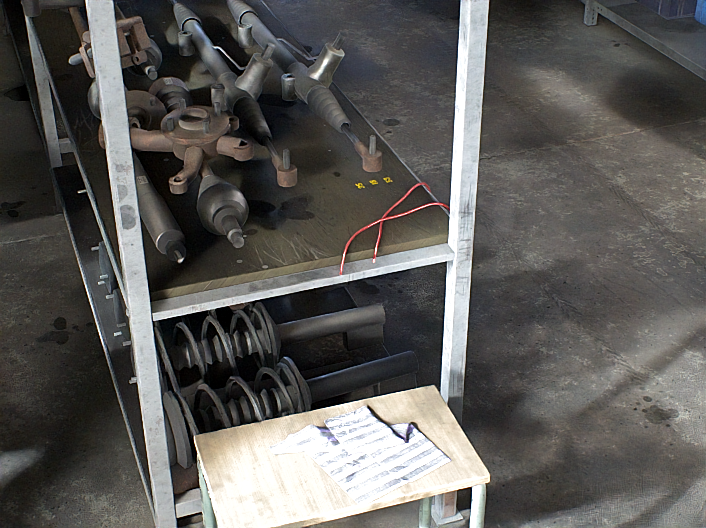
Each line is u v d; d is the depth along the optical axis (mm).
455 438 1925
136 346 1863
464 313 2081
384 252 1988
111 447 2558
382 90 4243
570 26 4803
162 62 2698
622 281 3130
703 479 2464
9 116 4057
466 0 1759
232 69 2661
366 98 4181
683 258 3231
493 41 4661
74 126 2399
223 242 1996
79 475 2481
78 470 2495
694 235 3339
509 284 3120
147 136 2164
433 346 2878
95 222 3100
